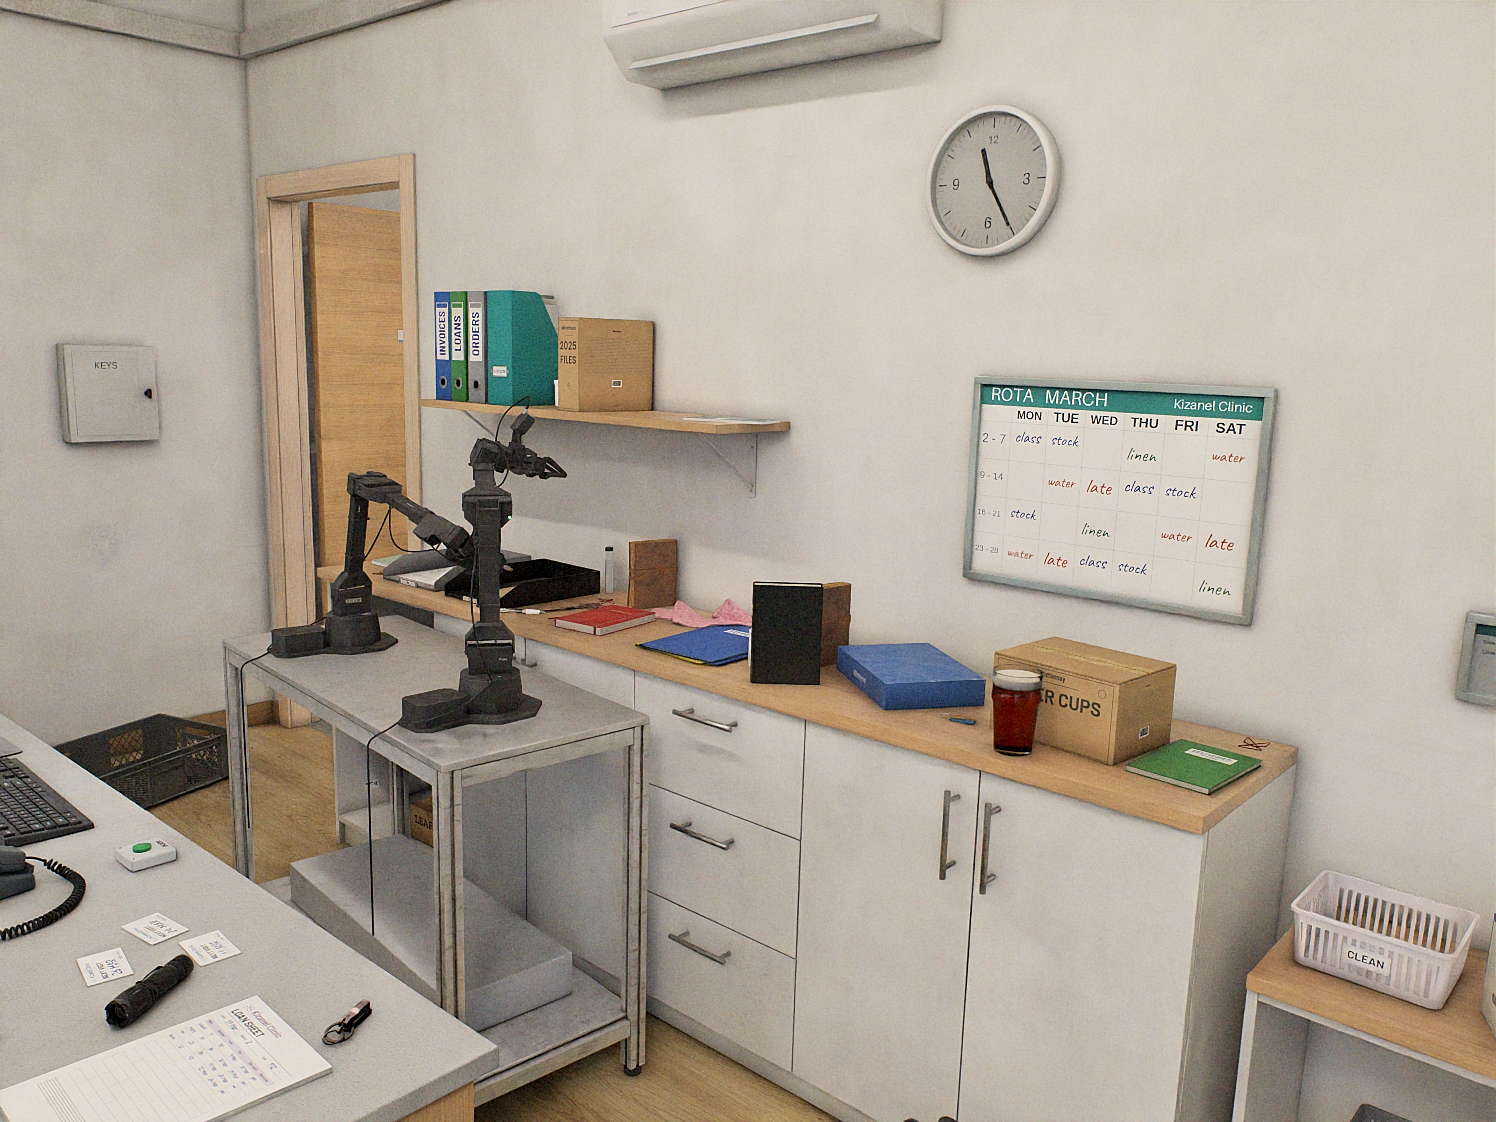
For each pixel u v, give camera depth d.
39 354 4.075
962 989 2.166
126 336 4.278
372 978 1.584
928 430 2.627
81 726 4.349
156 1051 1.398
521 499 3.636
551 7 3.289
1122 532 2.343
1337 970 1.888
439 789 2.159
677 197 3.053
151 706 4.531
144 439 4.297
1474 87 1.875
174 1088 1.331
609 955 2.850
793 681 2.463
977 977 2.141
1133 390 2.285
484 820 3.140
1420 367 1.970
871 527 2.762
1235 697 2.239
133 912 1.745
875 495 2.743
